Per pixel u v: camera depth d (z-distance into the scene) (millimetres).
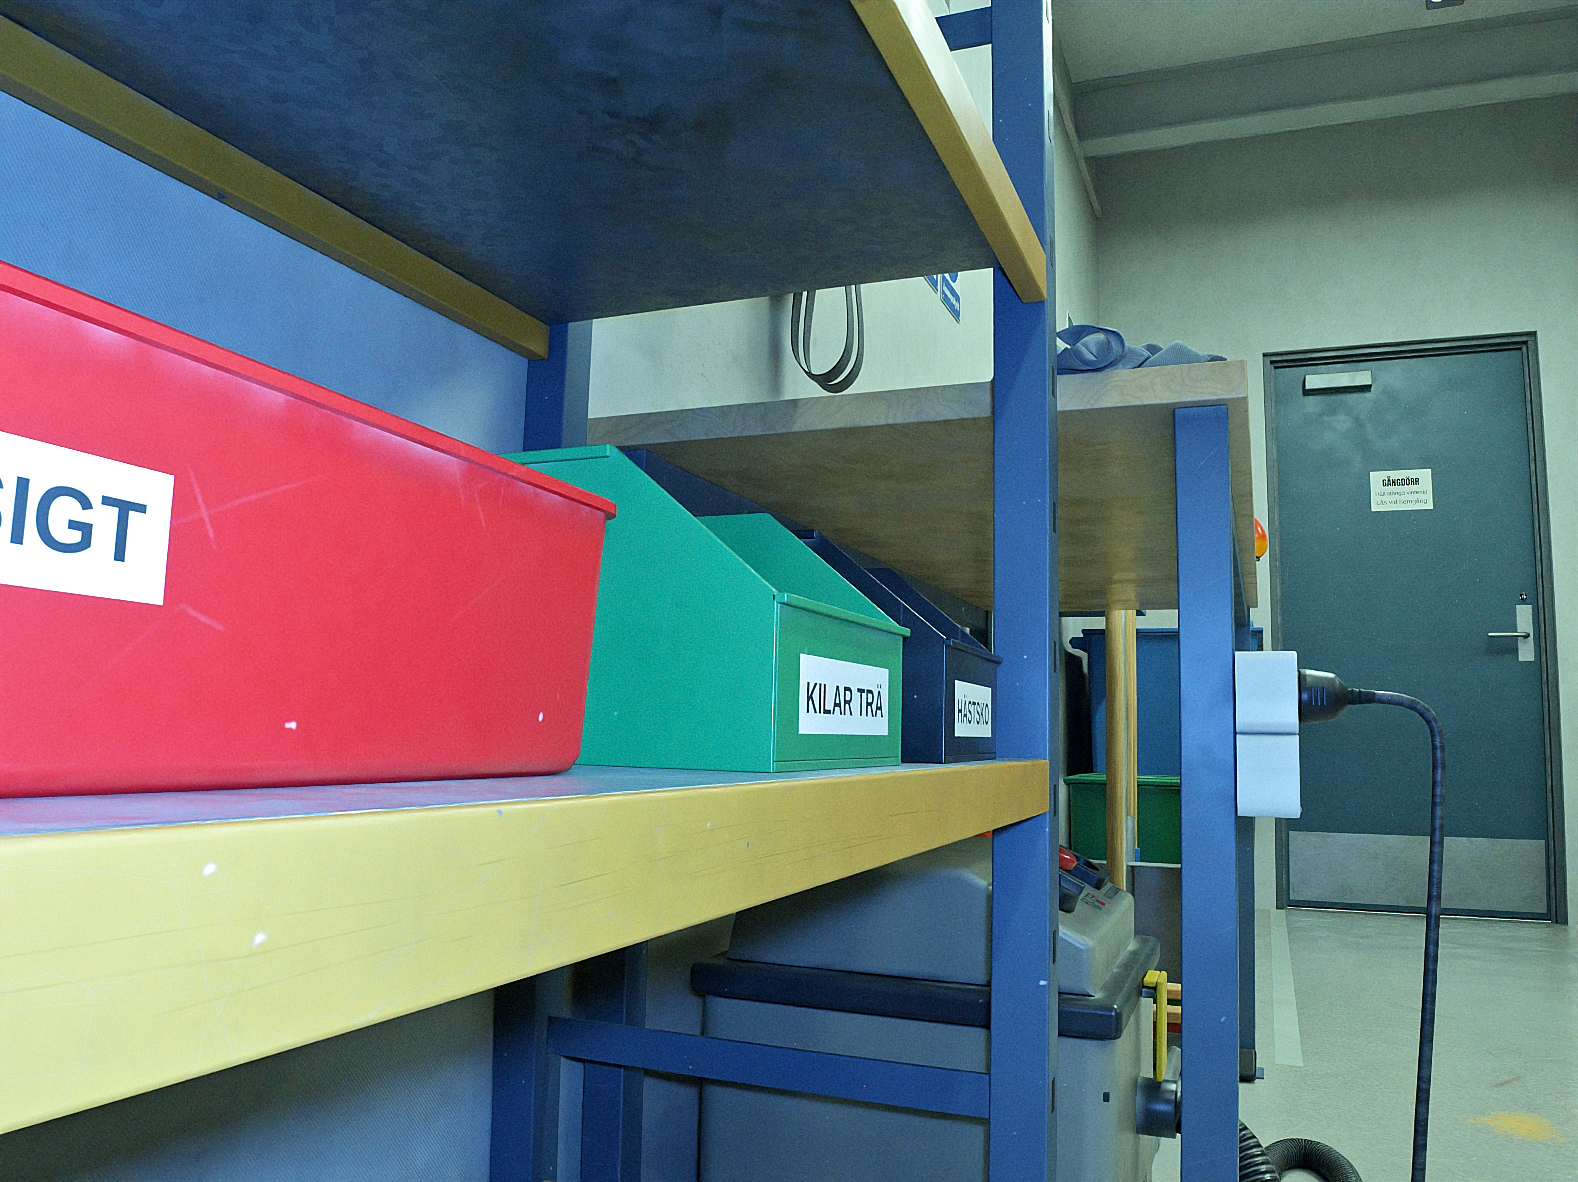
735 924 1079
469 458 292
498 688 311
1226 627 861
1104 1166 922
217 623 222
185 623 215
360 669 261
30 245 587
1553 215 4096
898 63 535
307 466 243
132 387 203
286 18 554
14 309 181
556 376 986
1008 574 818
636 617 444
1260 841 4229
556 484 330
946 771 536
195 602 217
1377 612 4243
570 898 246
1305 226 4428
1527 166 4147
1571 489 3975
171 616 212
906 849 474
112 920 146
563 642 342
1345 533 4318
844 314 1781
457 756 295
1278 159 4496
